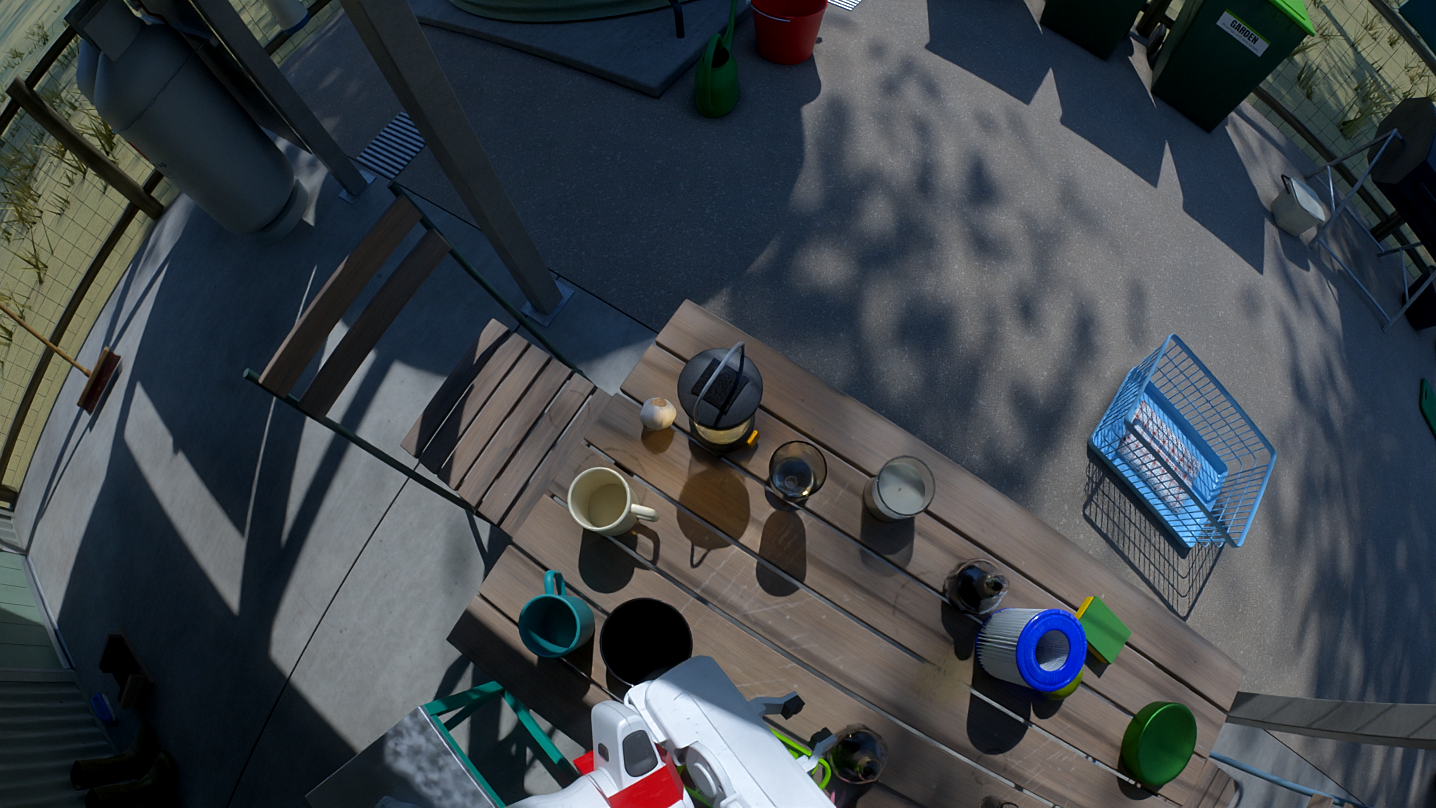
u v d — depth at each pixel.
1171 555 1.464
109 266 1.985
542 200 1.839
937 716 0.740
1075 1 1.841
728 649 0.778
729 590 0.799
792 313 1.698
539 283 1.570
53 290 2.008
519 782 1.378
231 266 1.864
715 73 1.736
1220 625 1.391
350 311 1.765
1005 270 1.721
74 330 1.900
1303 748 1.226
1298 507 1.466
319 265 1.826
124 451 1.676
